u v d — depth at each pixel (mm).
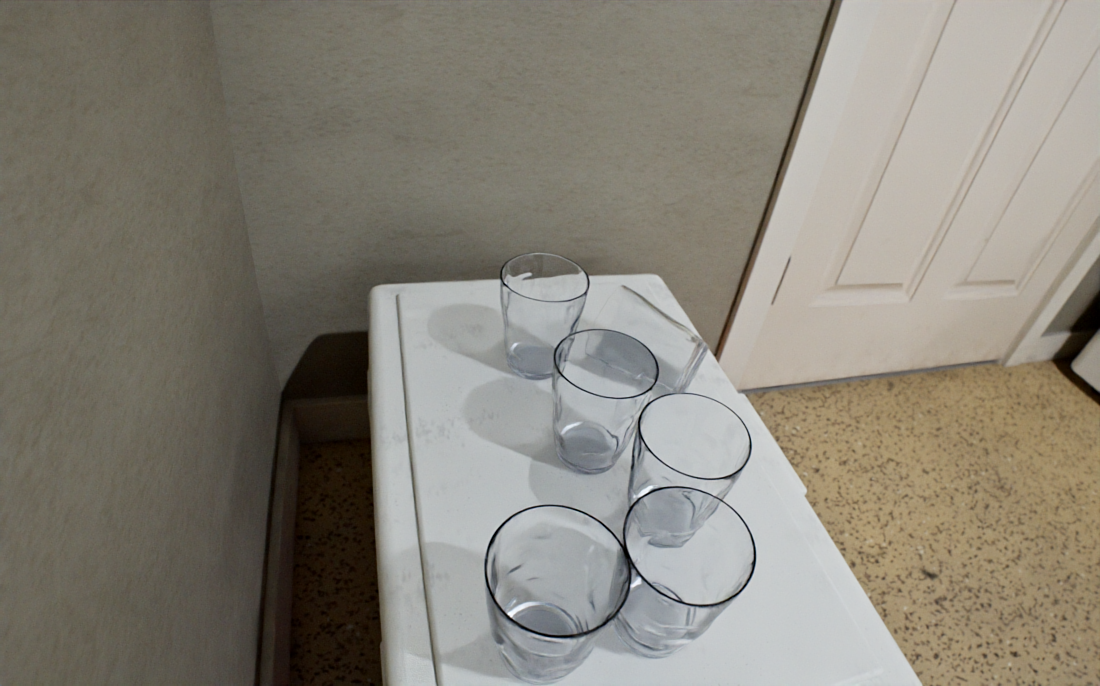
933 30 774
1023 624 821
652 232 871
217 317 567
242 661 530
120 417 338
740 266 957
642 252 890
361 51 618
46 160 267
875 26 741
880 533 937
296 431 909
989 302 1209
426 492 467
